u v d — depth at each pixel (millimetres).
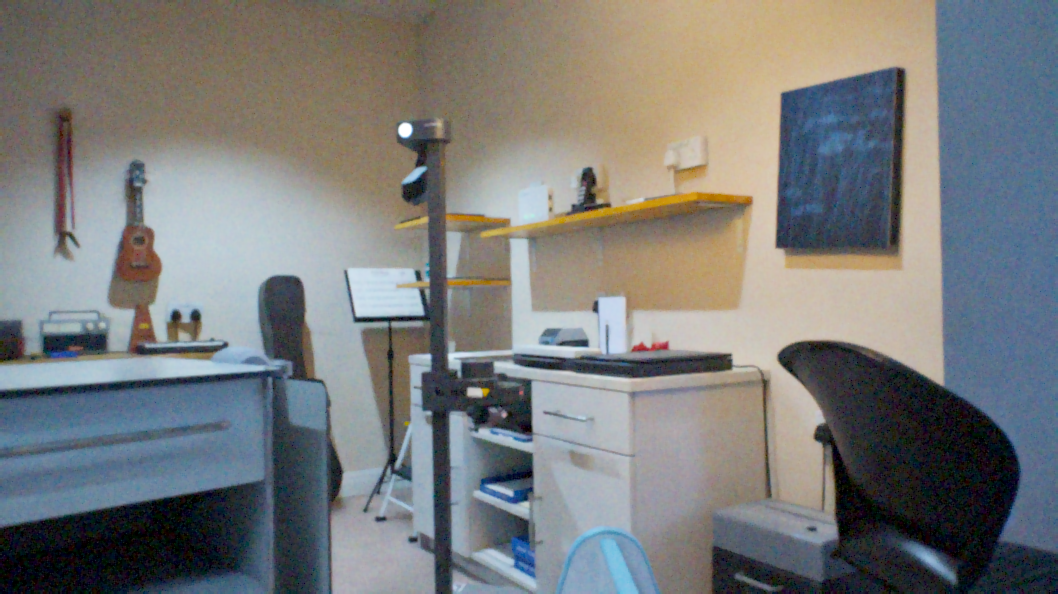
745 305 2293
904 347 1870
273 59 3869
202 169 3692
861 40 1957
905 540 1340
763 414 2212
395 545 3173
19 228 3313
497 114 3528
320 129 3986
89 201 3448
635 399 1975
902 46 1864
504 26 3464
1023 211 1982
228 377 943
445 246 1964
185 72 3660
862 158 1915
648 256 2658
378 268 4135
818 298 2076
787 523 1864
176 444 920
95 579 1025
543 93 3202
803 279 2116
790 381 2158
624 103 2757
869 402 1273
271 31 3867
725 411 2136
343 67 4053
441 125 1936
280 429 1173
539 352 2378
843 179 1960
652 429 2002
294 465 1144
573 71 3019
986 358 1884
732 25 2322
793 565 1785
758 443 2200
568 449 2191
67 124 3409
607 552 680
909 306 1858
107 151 3488
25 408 815
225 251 3739
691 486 2068
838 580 1746
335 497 3670
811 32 2084
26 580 1026
